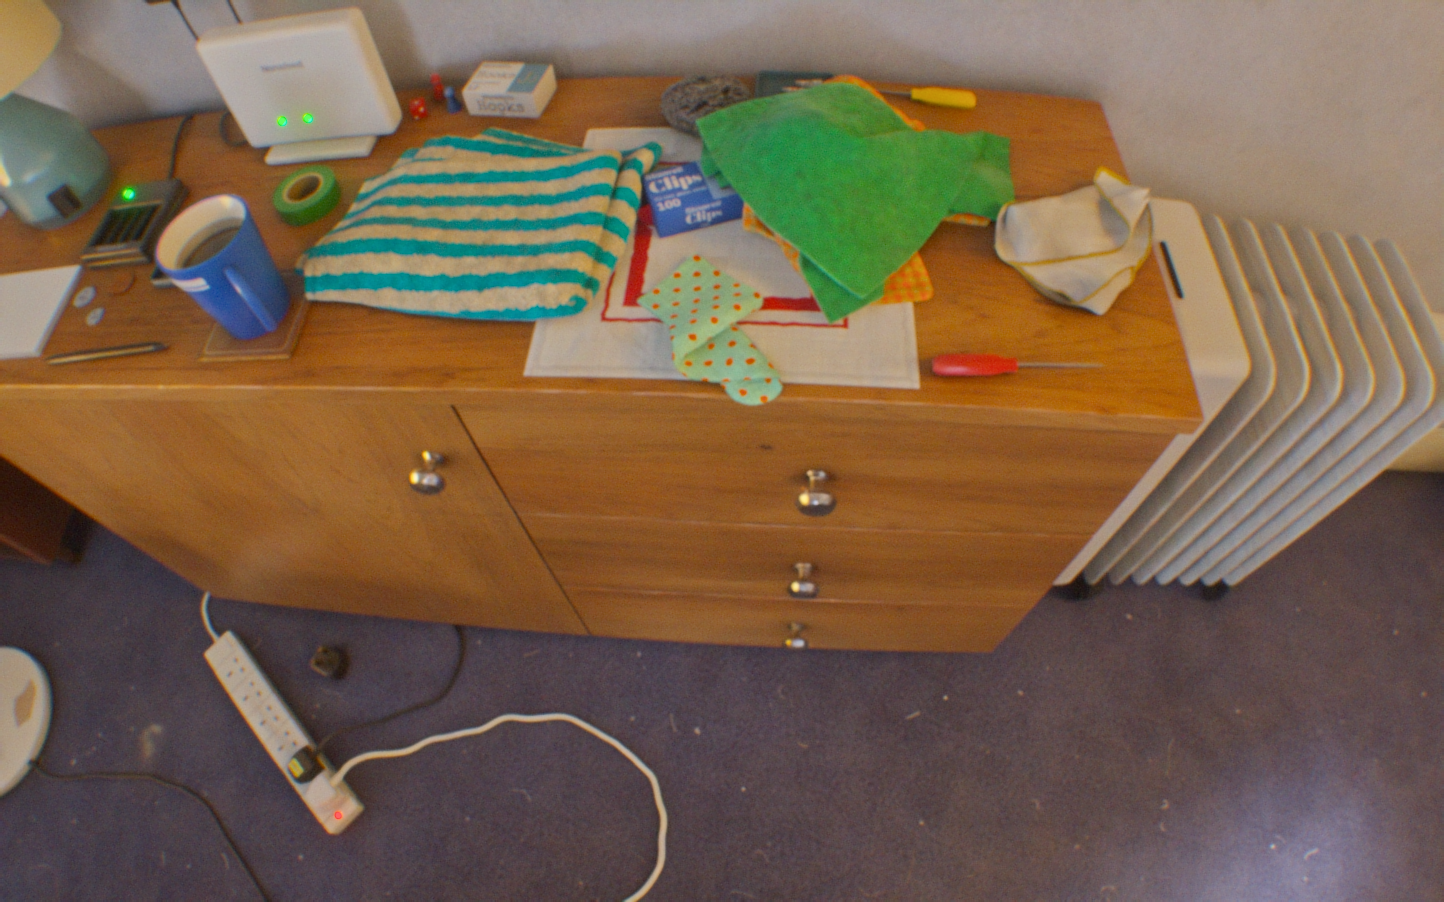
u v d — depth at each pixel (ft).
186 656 3.853
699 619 3.257
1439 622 3.678
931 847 3.344
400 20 2.275
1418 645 3.626
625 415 1.925
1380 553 3.905
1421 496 4.067
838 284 1.861
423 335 1.908
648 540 2.576
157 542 3.051
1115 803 3.380
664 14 2.261
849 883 3.285
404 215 1.968
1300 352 2.173
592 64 2.434
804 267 1.868
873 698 3.697
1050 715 3.608
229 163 2.329
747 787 3.516
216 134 2.422
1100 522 2.273
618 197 1.965
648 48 2.374
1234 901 3.105
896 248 1.921
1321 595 3.809
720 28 2.298
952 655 3.781
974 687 3.698
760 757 3.582
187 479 2.440
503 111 2.316
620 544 2.621
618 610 3.229
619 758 3.596
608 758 3.597
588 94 2.365
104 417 2.090
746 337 1.822
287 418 2.032
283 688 3.770
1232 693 3.591
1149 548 3.231
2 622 3.952
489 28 2.311
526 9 2.251
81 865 3.286
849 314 1.850
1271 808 3.297
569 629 3.525
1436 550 3.890
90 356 1.918
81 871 3.271
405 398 1.868
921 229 1.972
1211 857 3.215
